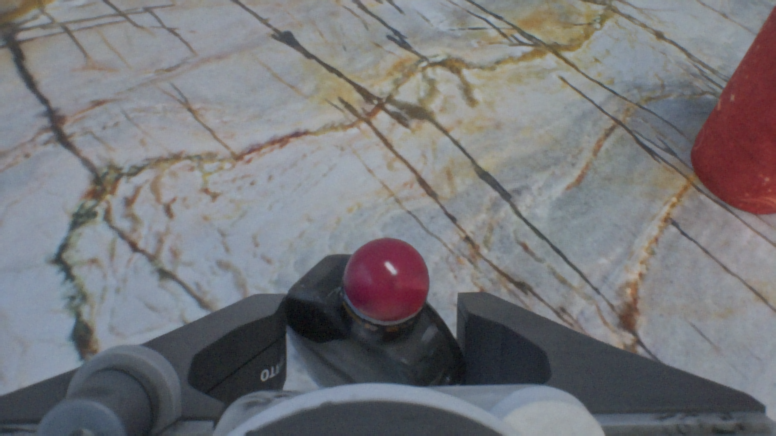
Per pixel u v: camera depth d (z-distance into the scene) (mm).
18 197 218
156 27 285
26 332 189
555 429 76
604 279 233
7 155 228
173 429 93
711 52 340
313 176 244
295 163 246
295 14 307
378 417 65
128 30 281
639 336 220
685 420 99
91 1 290
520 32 325
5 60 258
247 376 148
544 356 129
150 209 223
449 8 330
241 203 230
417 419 65
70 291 199
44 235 210
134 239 214
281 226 227
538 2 346
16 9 279
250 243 220
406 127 268
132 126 246
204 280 208
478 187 253
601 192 261
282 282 212
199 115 255
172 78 266
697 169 275
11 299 194
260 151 248
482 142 270
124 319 196
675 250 247
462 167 259
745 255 251
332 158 251
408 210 240
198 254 214
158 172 234
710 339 223
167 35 283
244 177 238
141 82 262
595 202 257
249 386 149
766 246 256
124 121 247
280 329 163
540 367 131
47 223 213
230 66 276
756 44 235
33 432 94
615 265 238
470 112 281
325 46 295
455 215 242
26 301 195
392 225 234
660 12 358
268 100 266
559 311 221
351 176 247
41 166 228
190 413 99
